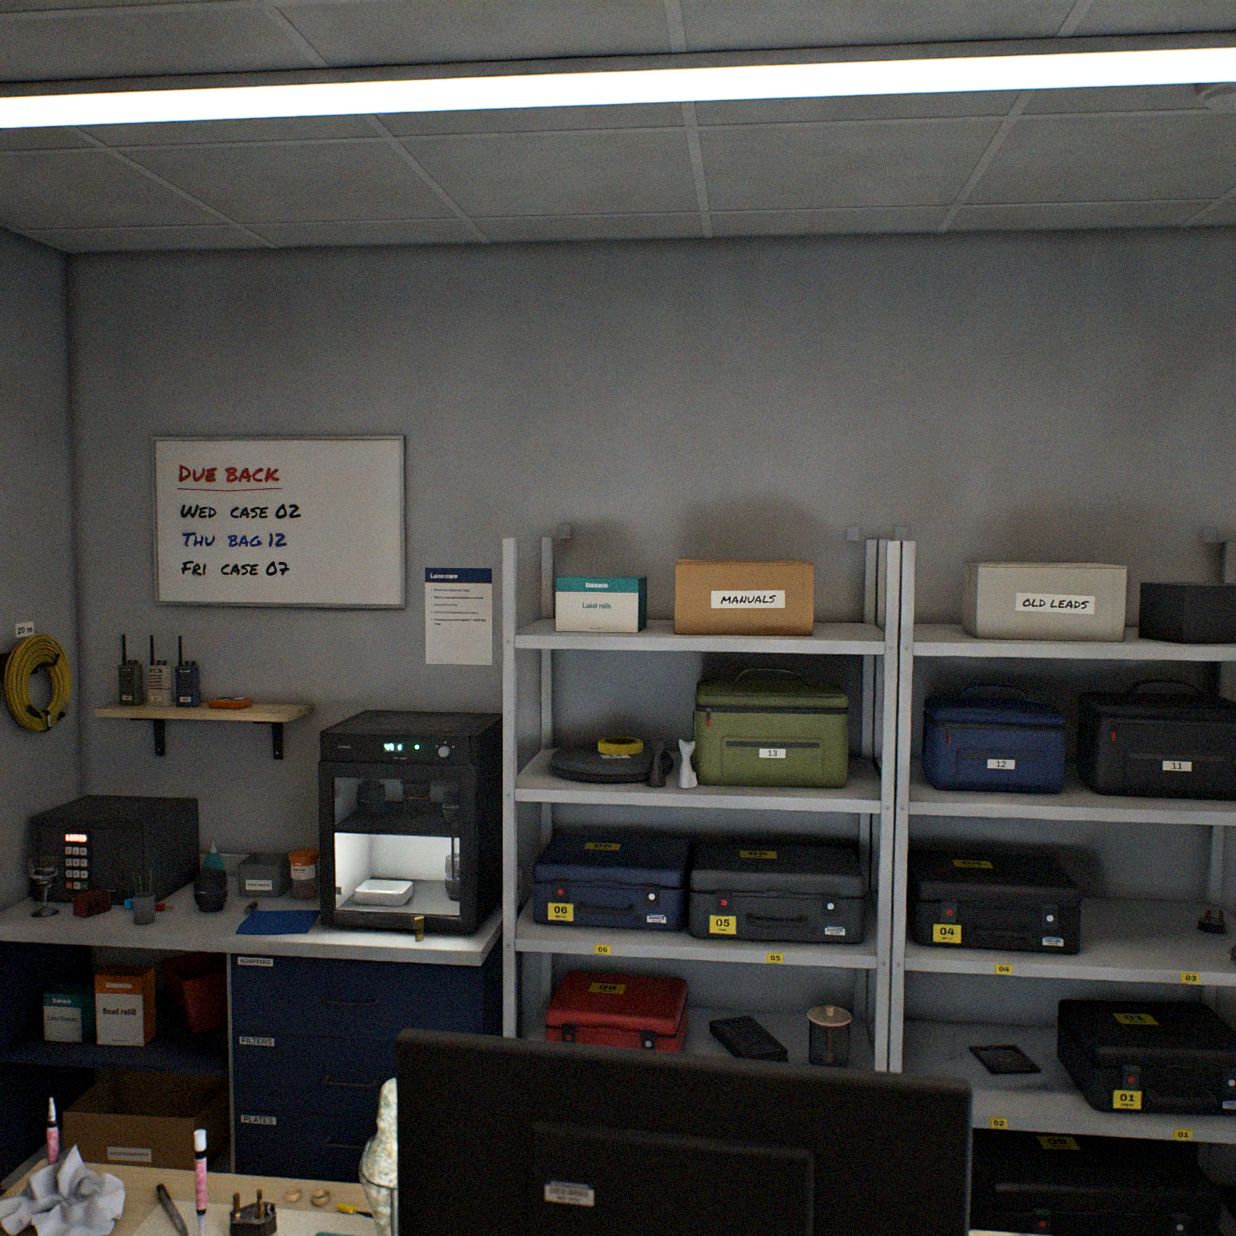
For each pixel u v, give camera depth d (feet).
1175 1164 9.017
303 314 10.541
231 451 10.679
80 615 11.021
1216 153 7.720
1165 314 9.662
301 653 10.786
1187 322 9.646
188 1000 10.106
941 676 10.104
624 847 9.655
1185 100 6.776
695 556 10.281
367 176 8.358
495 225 9.695
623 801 8.746
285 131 7.414
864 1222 3.348
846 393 10.020
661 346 10.178
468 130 7.377
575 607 9.036
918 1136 3.300
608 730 10.493
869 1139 3.328
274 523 10.682
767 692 8.912
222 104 6.494
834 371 10.018
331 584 10.660
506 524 10.463
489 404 10.399
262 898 10.265
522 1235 3.553
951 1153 3.286
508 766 8.819
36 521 10.377
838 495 10.093
